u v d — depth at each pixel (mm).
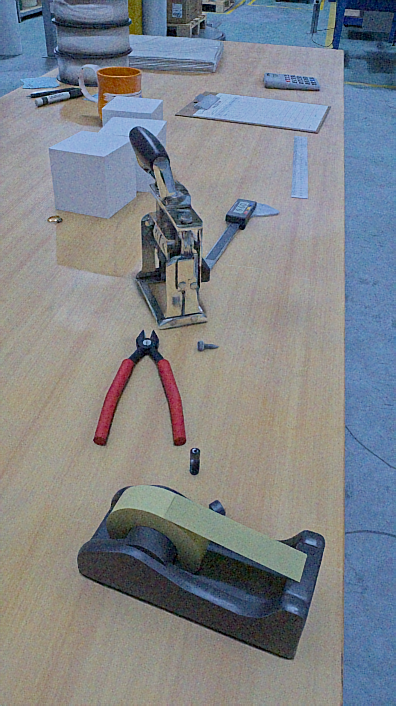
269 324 614
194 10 5881
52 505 420
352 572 1200
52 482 437
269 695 322
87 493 430
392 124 3844
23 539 397
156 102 973
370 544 1255
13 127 1128
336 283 687
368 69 5254
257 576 357
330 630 352
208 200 870
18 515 412
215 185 919
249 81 1502
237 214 797
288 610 306
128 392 521
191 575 356
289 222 818
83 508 419
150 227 637
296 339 594
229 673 330
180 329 601
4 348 566
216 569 360
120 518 350
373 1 4925
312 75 1588
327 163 1019
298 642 326
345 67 5284
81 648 339
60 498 425
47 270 689
